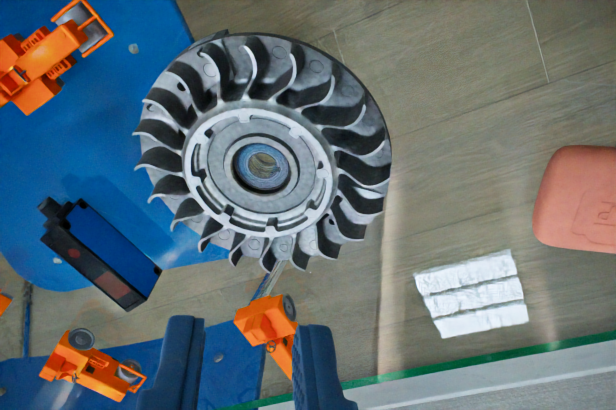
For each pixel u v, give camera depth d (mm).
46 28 336
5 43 329
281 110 319
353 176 338
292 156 341
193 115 349
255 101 320
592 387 1305
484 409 1375
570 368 1346
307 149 341
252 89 327
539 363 1390
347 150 328
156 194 362
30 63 327
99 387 480
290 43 314
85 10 327
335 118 326
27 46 335
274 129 336
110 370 489
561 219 341
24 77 335
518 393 1370
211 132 339
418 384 1490
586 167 323
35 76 331
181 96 341
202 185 359
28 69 329
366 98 320
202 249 386
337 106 336
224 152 349
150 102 328
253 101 320
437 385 1463
